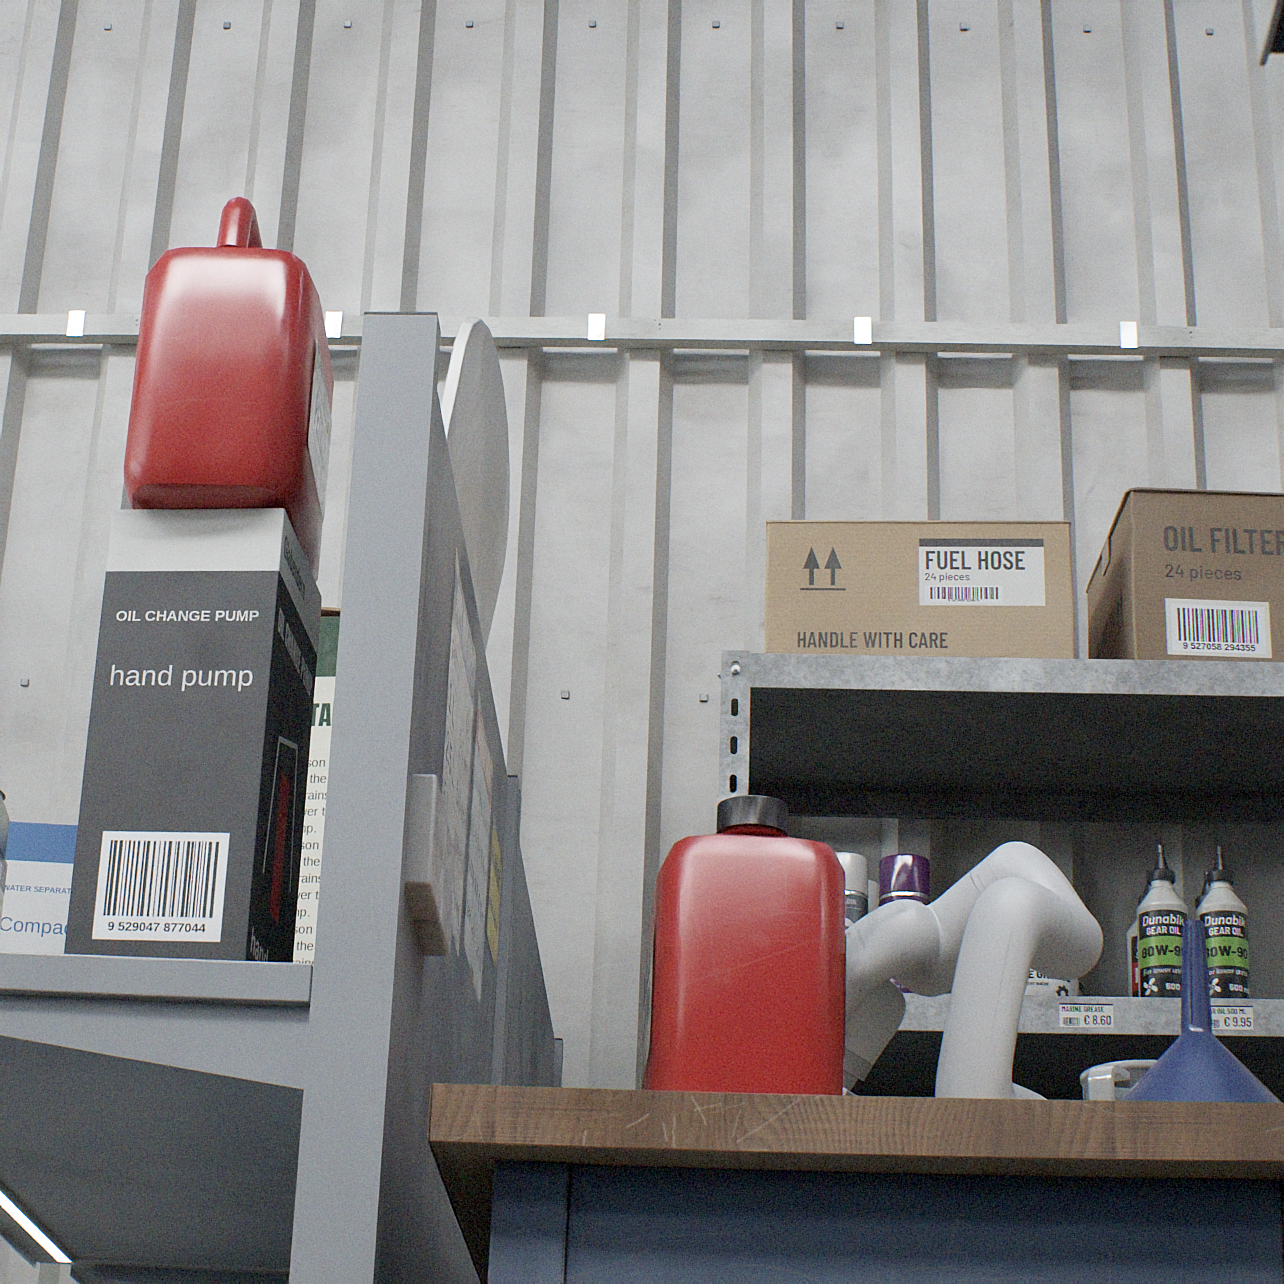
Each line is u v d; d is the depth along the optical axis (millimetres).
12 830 2530
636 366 4497
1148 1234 1885
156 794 2106
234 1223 2656
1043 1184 1907
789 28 4722
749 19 4776
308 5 4862
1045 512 4325
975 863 4150
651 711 4270
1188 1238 1881
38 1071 2195
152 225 4695
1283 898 4076
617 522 4412
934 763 4038
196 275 2241
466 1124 1921
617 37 4788
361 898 1994
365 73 4811
